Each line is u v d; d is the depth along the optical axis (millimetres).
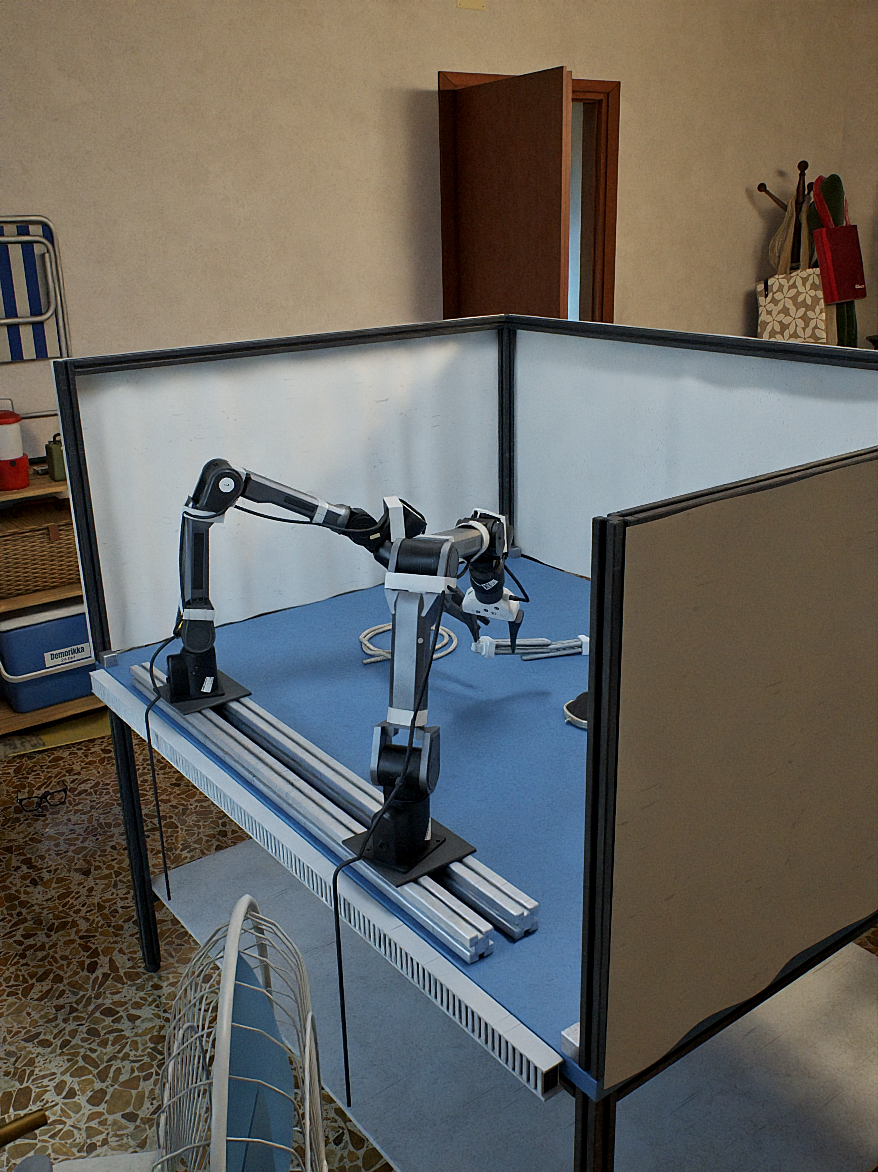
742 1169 1736
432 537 1530
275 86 3908
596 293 5079
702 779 1135
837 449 2090
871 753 1338
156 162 3729
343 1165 2035
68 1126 2137
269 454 2458
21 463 3362
